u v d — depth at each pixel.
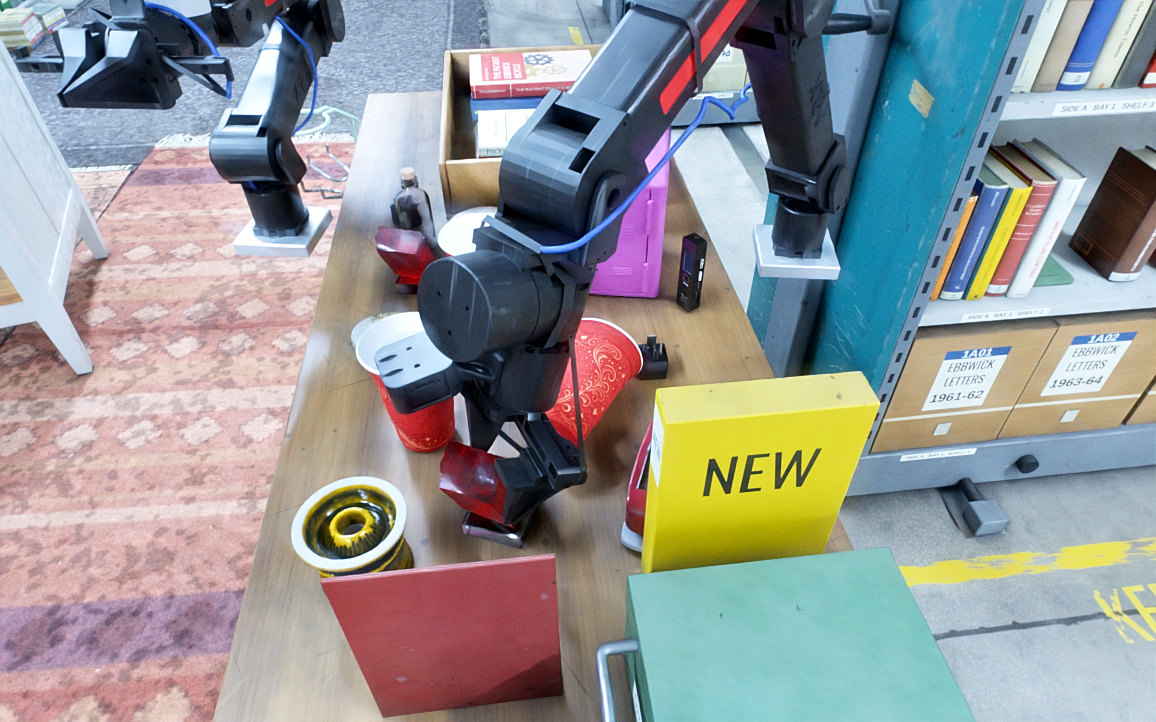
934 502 1.556
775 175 0.776
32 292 1.660
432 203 0.976
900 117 1.134
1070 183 1.107
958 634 1.335
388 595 0.384
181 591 1.393
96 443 1.670
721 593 0.441
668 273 0.857
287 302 2.064
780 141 0.707
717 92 2.835
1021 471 1.528
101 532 1.491
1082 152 1.401
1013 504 1.552
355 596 0.381
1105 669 1.287
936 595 1.394
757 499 0.478
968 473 1.544
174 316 2.016
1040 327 1.290
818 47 0.607
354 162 1.062
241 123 0.819
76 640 1.320
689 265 0.769
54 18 3.743
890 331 1.227
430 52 3.545
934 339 1.271
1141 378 1.421
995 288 1.244
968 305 1.241
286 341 1.938
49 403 1.765
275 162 0.807
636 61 0.443
